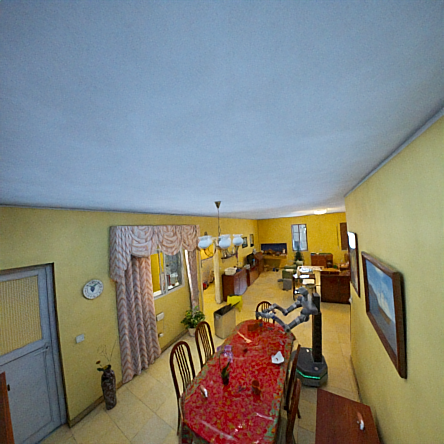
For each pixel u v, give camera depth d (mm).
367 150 762
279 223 8314
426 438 564
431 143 509
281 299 4680
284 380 1371
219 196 1852
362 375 1578
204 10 222
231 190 1590
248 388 1329
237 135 620
